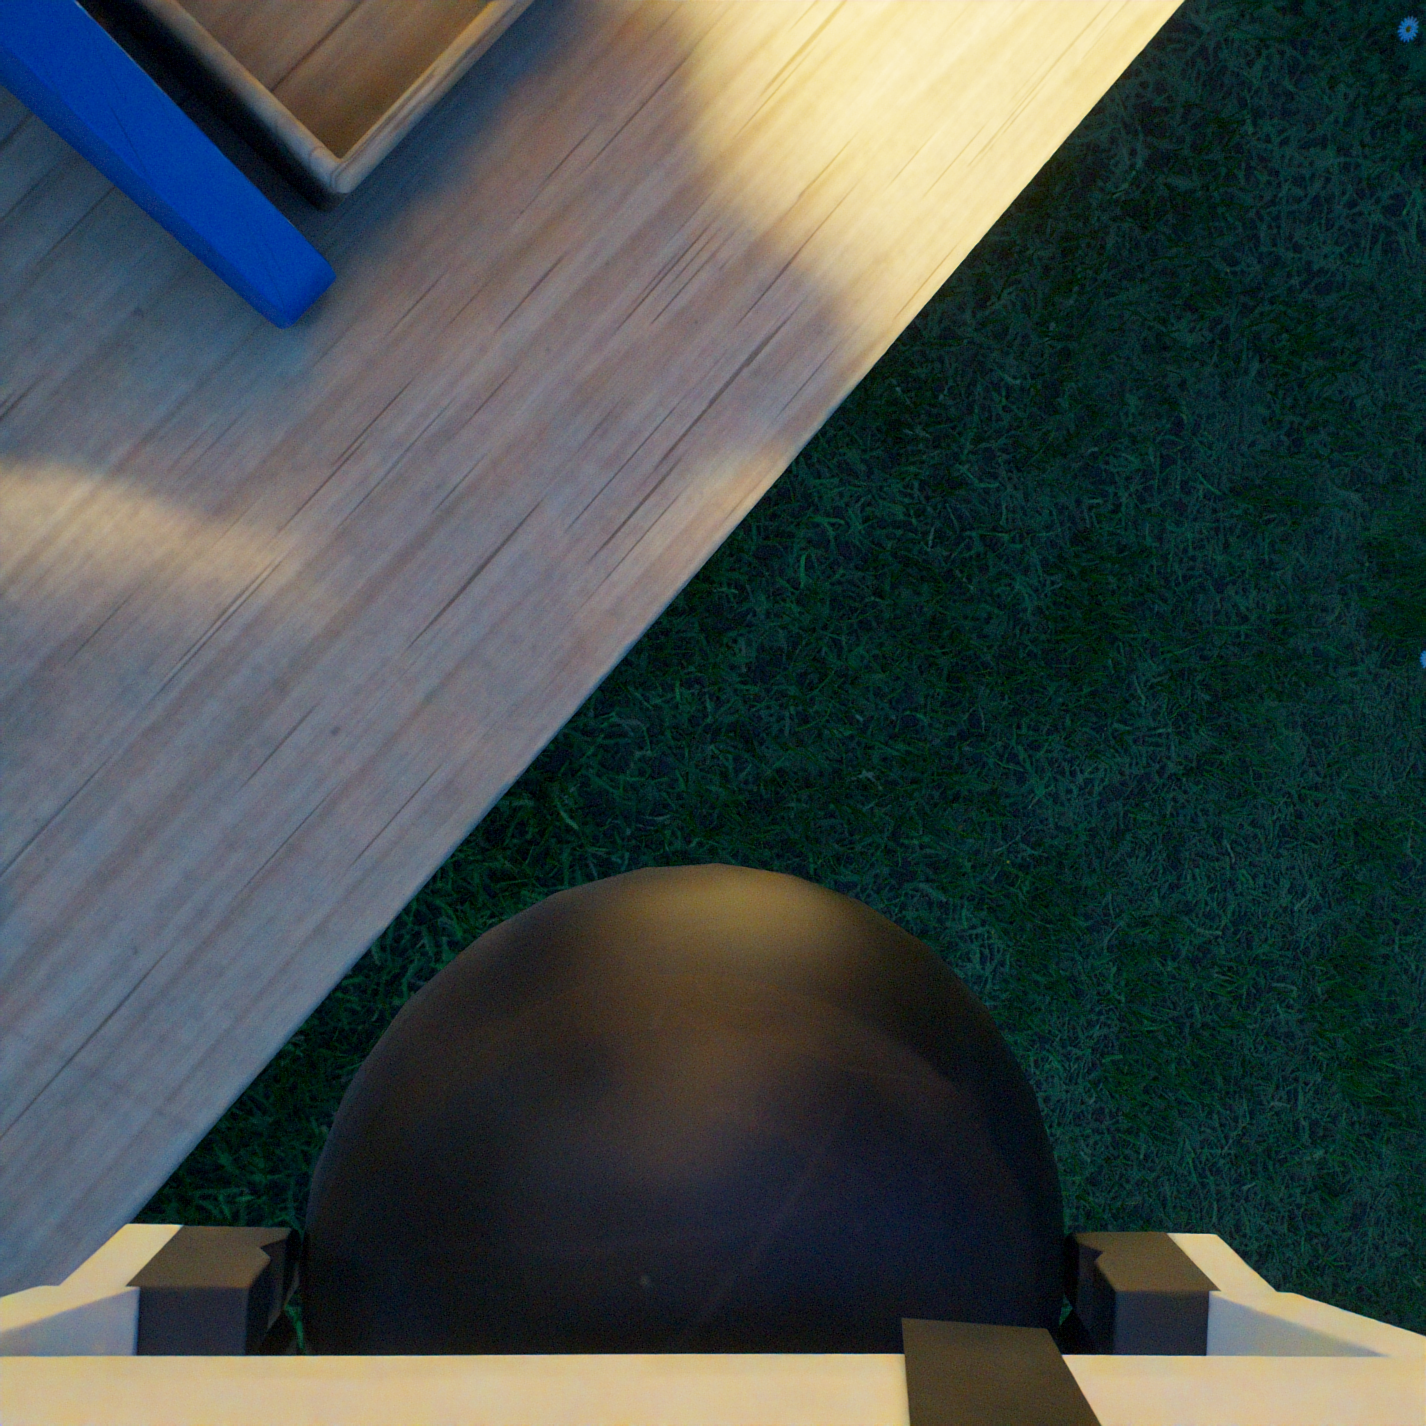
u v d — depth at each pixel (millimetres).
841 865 1133
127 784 357
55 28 277
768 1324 109
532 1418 79
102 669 350
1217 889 1323
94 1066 365
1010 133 428
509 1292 109
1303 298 1216
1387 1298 1530
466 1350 110
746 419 408
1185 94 1150
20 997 355
